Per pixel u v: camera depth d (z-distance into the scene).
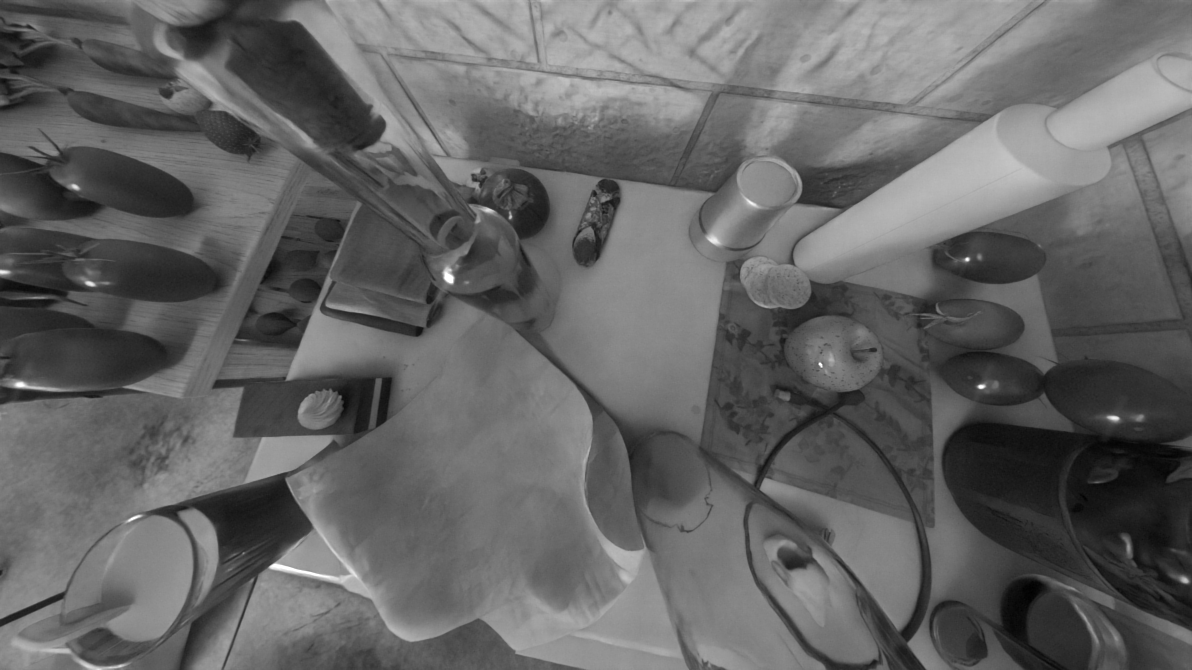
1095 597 0.246
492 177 0.285
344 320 0.307
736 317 0.308
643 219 0.340
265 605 0.954
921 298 0.310
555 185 0.353
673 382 0.294
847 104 0.318
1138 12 0.216
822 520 0.263
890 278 0.318
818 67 0.286
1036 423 0.280
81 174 0.228
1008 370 0.241
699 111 0.353
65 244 0.228
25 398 0.584
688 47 0.287
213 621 0.945
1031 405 0.284
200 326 0.265
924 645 0.240
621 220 0.340
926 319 0.284
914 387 0.287
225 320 0.271
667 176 0.476
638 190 0.350
